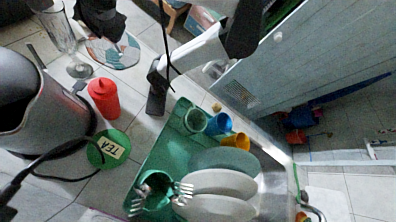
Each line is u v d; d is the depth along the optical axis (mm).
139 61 488
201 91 601
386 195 539
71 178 288
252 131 694
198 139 497
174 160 423
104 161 292
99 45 426
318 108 2091
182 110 505
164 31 232
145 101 449
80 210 258
